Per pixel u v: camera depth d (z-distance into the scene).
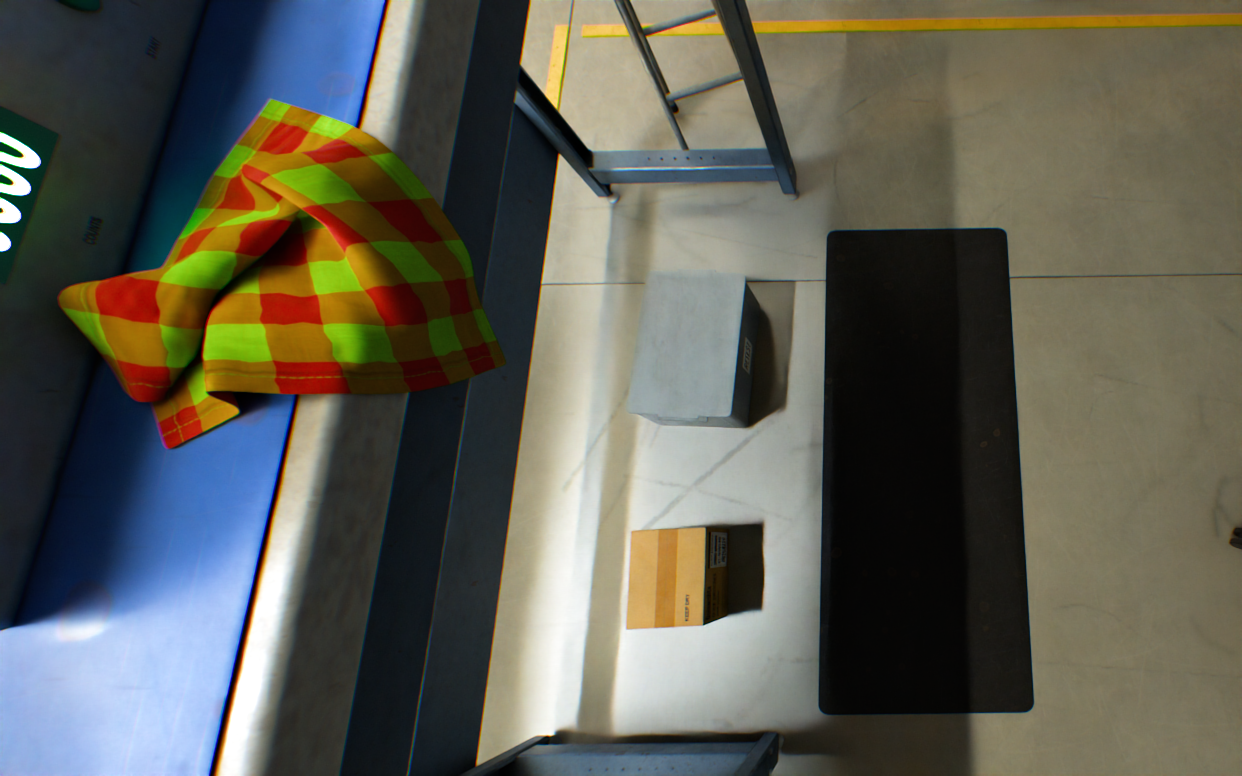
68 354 0.194
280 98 0.225
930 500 1.100
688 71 1.330
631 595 0.949
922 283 1.198
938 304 1.188
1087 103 1.303
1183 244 1.225
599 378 1.169
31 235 0.186
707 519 1.105
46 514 0.189
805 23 1.355
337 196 0.205
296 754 0.186
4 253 0.180
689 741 1.020
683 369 1.035
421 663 0.264
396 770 0.250
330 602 0.198
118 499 0.191
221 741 0.177
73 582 0.185
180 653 0.180
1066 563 1.082
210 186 0.215
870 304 1.189
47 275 0.190
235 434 0.196
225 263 0.192
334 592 0.199
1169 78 1.316
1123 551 1.086
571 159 1.096
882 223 1.241
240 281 0.200
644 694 1.037
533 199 1.006
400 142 0.228
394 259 0.216
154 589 0.185
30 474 0.185
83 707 0.177
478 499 0.867
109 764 0.174
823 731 1.022
